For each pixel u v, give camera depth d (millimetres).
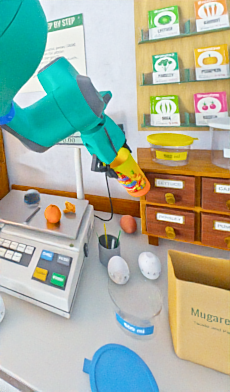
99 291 570
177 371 402
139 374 397
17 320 519
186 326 404
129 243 724
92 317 509
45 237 660
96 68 847
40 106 387
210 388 376
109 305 532
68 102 360
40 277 545
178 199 596
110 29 800
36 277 550
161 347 440
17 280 556
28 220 713
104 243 690
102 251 638
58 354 446
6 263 606
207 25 630
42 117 377
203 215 576
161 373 402
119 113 839
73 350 450
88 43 844
